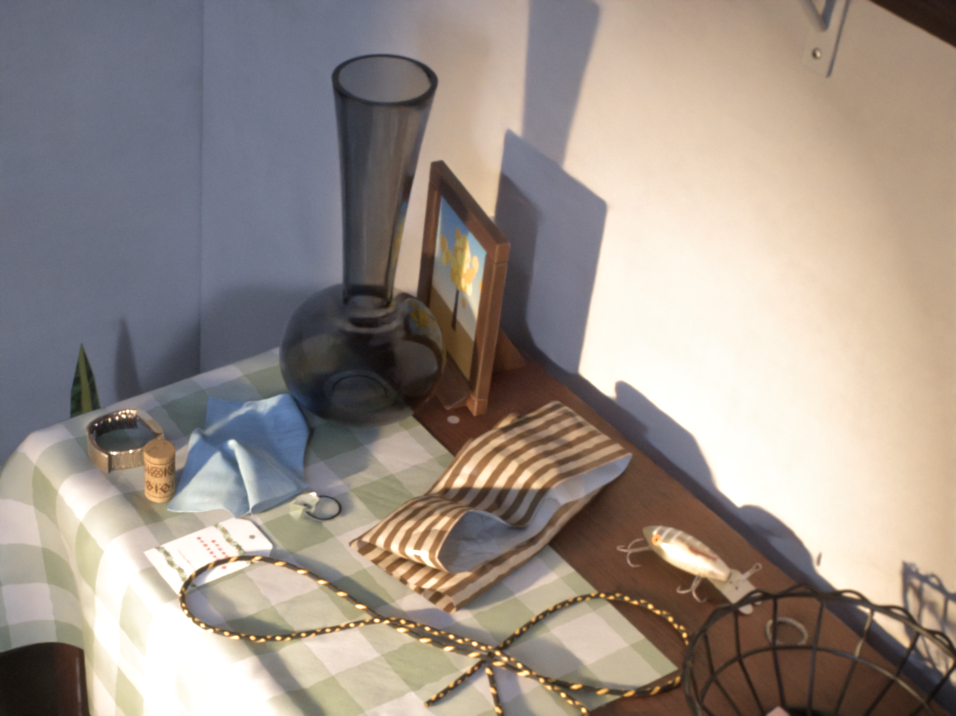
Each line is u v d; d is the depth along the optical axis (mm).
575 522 1432
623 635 1339
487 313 1460
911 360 1247
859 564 1358
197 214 2137
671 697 1295
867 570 1353
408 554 1357
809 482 1376
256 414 1515
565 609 1358
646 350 1495
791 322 1337
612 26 1401
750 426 1414
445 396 1543
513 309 1641
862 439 1313
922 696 1300
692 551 1372
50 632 1593
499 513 1421
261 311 2079
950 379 1223
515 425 1463
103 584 1410
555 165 1519
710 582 1384
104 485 1448
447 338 1562
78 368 2012
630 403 1537
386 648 1324
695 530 1427
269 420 1508
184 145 2067
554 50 1471
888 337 1259
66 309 2118
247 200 2020
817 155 1261
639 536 1421
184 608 1340
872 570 1348
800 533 1404
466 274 1497
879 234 1235
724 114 1326
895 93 1184
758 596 1271
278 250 1995
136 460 1463
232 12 1910
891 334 1255
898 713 1287
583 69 1447
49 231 2038
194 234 2153
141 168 2054
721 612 1259
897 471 1293
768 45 1267
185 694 1334
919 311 1227
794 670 1317
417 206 1723
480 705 1284
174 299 2197
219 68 1976
